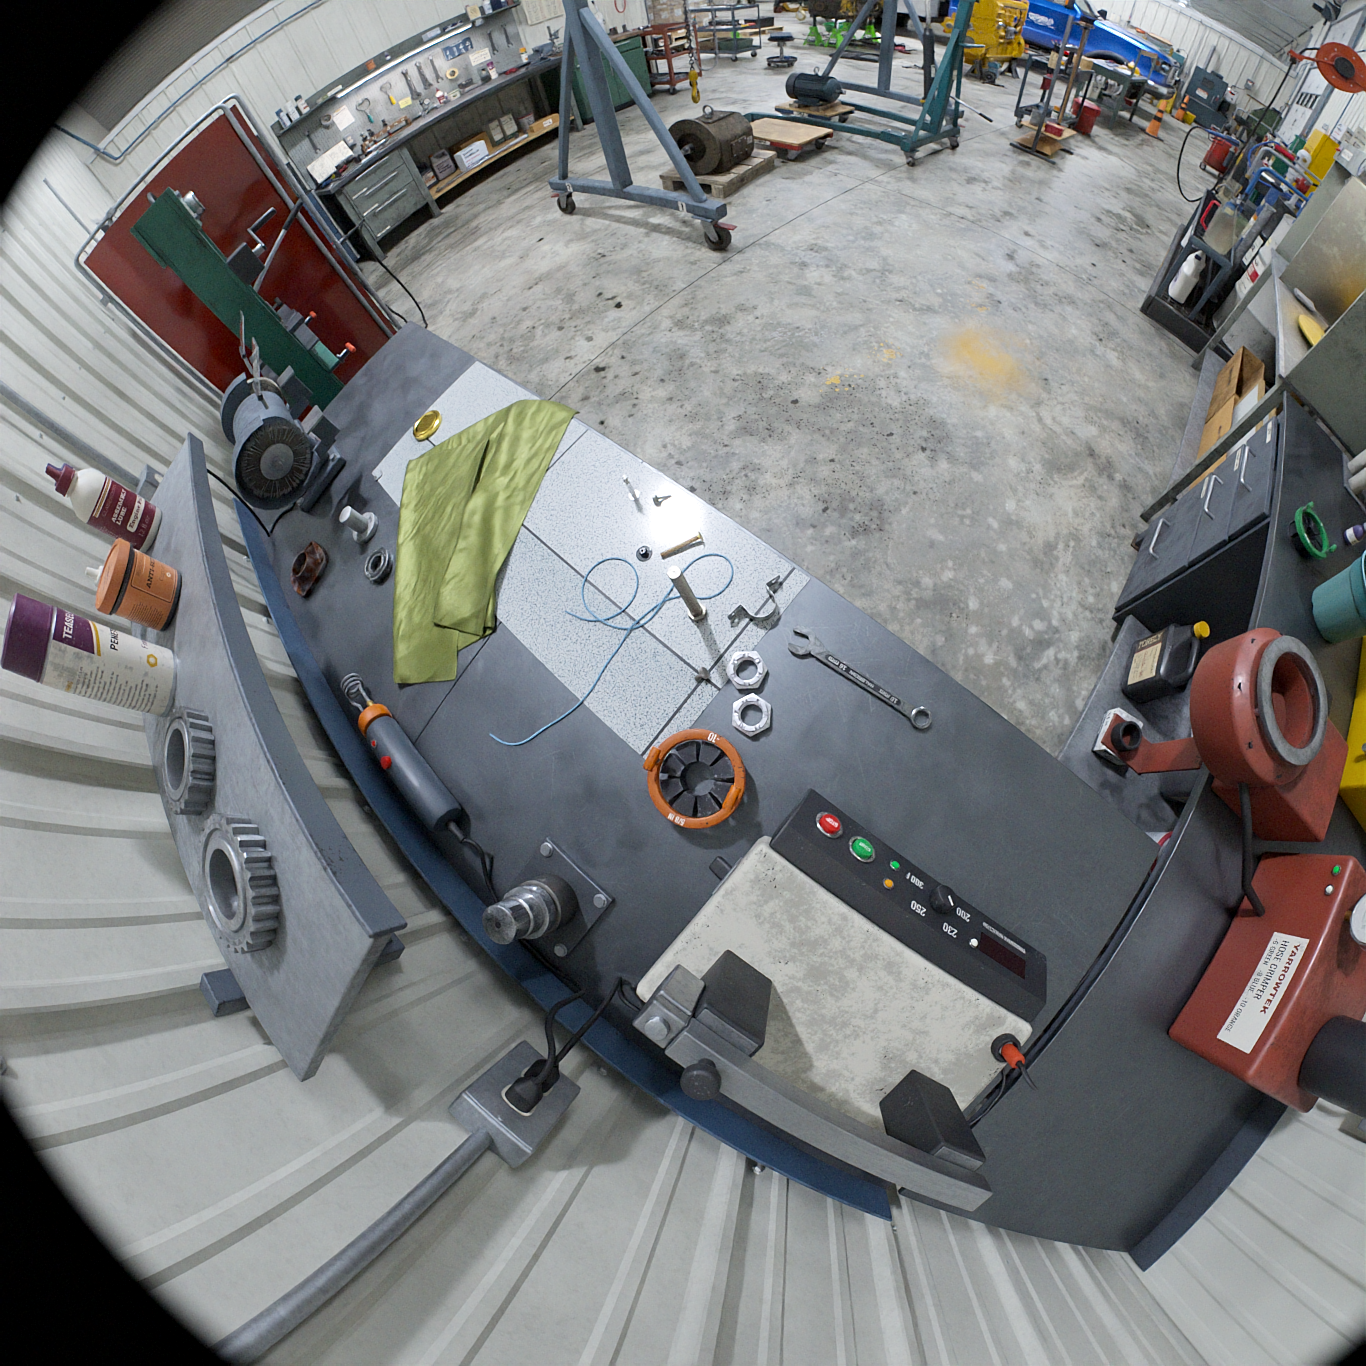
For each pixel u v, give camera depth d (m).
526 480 0.717
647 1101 0.471
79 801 0.120
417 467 0.736
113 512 0.210
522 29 1.783
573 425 0.743
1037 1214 0.400
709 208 1.826
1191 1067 0.451
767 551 0.673
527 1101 0.289
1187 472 1.336
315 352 0.865
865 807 0.590
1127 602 1.364
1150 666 1.171
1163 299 1.860
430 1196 0.156
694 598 0.595
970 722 0.611
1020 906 0.550
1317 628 0.621
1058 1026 0.508
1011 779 0.591
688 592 0.567
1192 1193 0.349
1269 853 0.514
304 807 0.217
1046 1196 0.411
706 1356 0.123
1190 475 1.328
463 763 0.614
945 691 0.621
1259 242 1.412
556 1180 0.271
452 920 0.523
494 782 0.607
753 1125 0.479
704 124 1.824
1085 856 0.560
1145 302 1.931
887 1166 0.255
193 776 0.196
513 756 0.615
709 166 2.112
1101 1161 0.420
